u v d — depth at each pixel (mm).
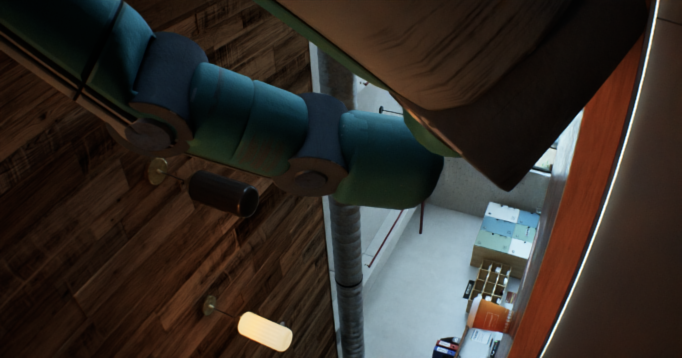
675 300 517
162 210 1946
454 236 8637
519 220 8133
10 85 1144
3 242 1213
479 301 1097
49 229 1395
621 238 512
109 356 1756
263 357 3142
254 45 2294
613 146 438
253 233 2693
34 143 1278
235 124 86
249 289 2776
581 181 476
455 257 8212
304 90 2862
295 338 3582
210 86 83
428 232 8755
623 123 420
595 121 434
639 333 574
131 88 74
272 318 3145
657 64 390
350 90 3796
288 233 3102
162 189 1927
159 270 2001
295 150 92
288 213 3034
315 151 92
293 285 3341
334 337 4433
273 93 91
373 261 6338
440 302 7427
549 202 796
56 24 60
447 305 7369
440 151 78
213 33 1986
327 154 93
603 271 549
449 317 7172
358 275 5069
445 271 7961
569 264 542
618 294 557
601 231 521
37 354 1383
